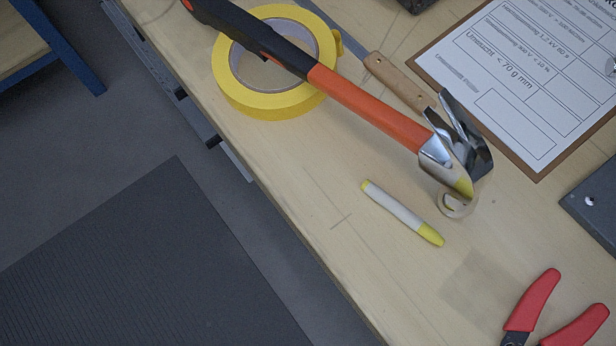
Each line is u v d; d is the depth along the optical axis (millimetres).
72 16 1614
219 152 1404
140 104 1477
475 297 400
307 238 426
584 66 467
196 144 1417
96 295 1271
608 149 440
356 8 512
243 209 1338
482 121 452
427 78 473
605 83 459
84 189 1385
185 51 504
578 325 379
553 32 482
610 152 439
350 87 408
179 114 1457
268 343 1204
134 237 1322
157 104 1473
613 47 472
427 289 404
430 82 471
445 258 413
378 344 1193
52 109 1488
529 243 413
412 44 492
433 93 470
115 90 1500
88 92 1503
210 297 1252
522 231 417
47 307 1267
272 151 457
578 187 414
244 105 453
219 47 476
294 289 1252
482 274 406
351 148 454
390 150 451
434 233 410
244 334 1216
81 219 1350
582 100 454
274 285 1258
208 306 1245
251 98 454
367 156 450
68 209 1366
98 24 1596
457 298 400
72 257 1311
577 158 438
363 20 506
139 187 1375
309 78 421
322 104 473
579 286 398
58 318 1254
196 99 486
